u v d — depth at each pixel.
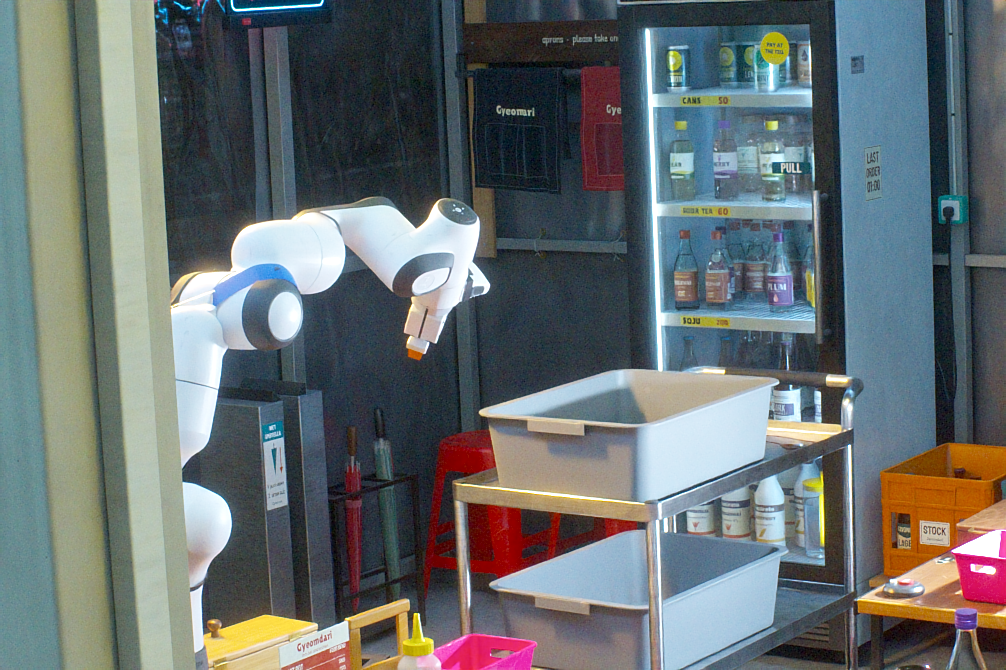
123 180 1.194
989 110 6.399
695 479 4.375
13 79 1.161
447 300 3.896
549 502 4.279
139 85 1.226
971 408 6.516
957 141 6.411
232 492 6.168
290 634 3.771
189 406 3.378
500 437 4.378
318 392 6.267
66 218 1.187
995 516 4.333
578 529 7.365
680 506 4.221
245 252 3.521
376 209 3.825
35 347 1.177
